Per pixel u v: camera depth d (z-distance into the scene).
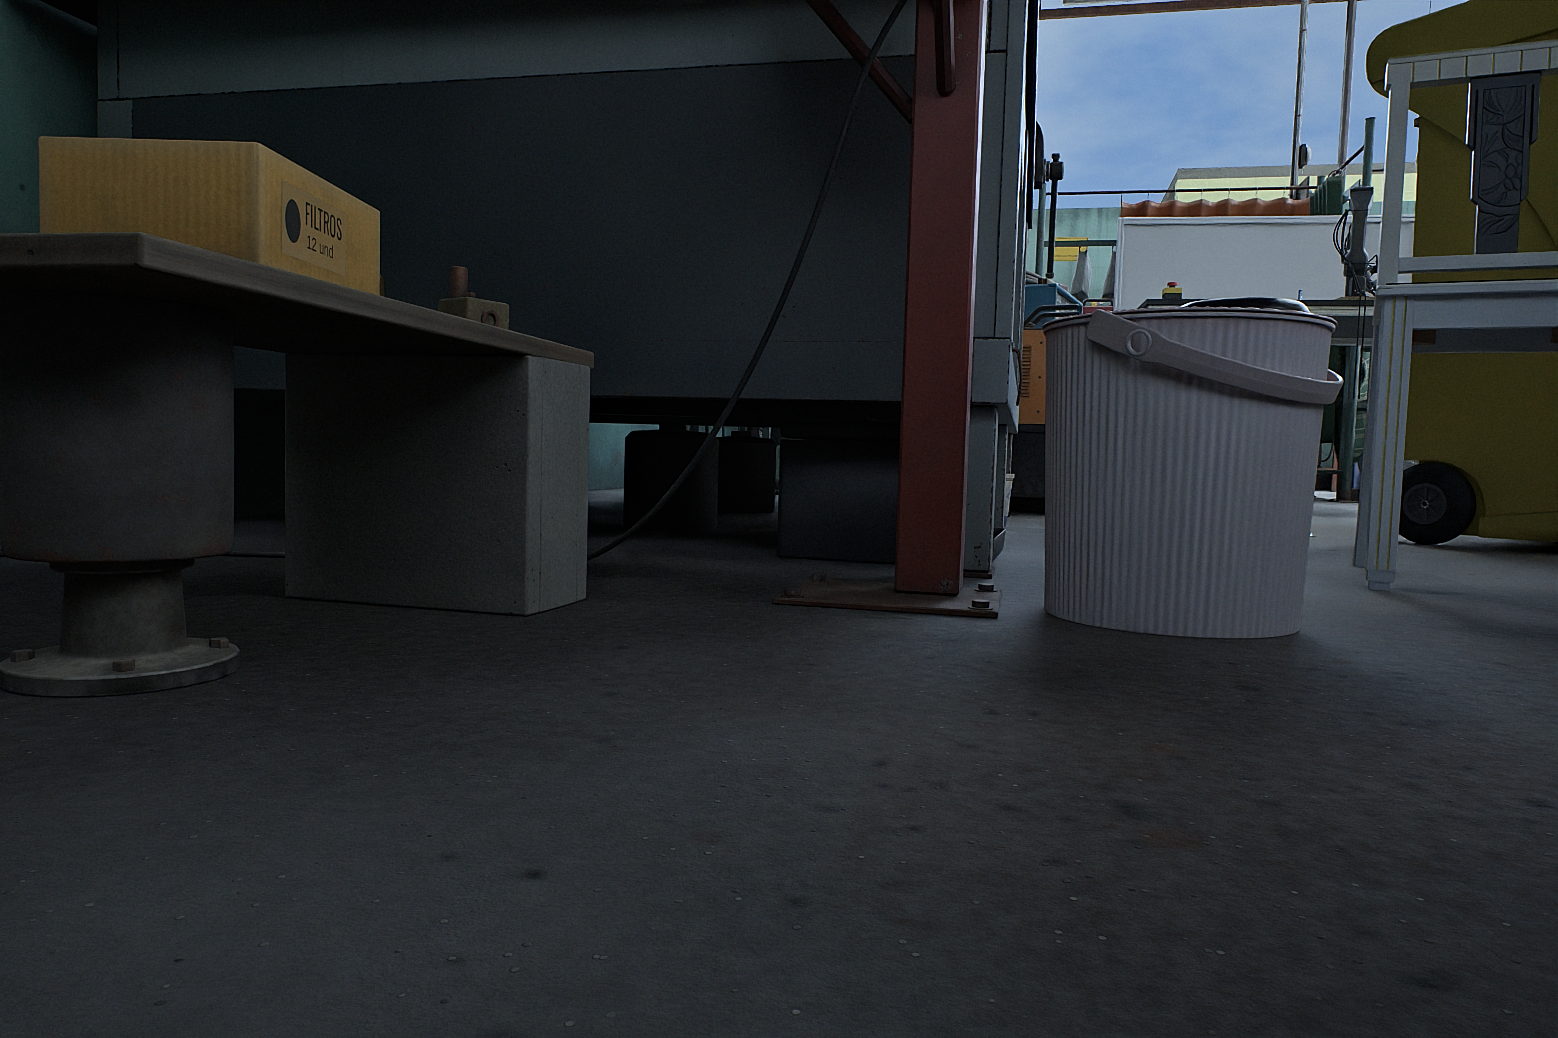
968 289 1.243
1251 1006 0.343
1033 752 0.633
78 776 0.535
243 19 1.733
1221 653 0.985
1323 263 5.146
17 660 0.725
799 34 1.526
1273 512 1.066
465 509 1.079
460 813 0.499
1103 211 8.839
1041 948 0.380
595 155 1.607
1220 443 1.047
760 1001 0.337
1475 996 0.355
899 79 1.497
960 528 1.263
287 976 0.343
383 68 1.680
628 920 0.392
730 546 1.920
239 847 0.450
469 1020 0.321
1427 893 0.440
